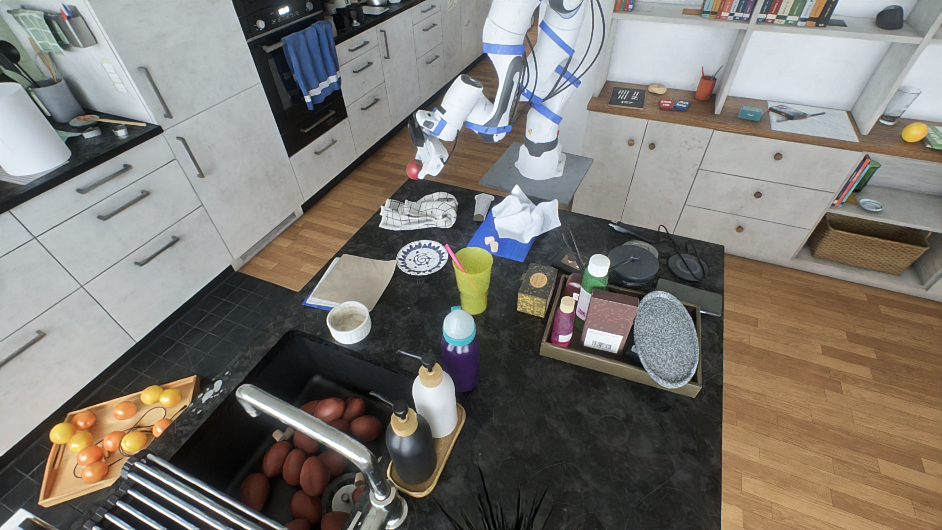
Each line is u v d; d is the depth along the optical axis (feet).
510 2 3.442
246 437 3.176
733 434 5.624
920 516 4.894
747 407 5.891
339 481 3.138
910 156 5.865
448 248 2.981
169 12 5.718
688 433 2.645
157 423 5.600
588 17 7.337
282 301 7.492
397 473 2.448
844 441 5.527
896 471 5.250
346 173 10.350
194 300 7.395
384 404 3.544
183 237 6.733
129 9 5.296
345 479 3.122
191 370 6.512
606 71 7.546
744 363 6.395
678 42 7.061
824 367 6.317
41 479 5.397
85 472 5.174
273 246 8.567
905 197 6.995
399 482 2.449
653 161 7.333
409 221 4.174
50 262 5.223
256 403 1.976
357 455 1.816
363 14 9.509
